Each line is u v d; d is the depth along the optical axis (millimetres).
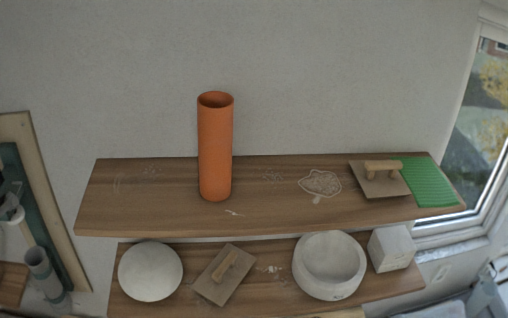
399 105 877
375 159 929
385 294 932
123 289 866
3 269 1021
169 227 697
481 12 783
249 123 861
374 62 799
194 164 868
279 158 908
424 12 729
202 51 745
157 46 725
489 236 1415
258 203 770
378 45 774
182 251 1044
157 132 846
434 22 745
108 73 742
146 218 711
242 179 833
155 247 942
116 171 826
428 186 840
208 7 691
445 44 782
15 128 760
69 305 1040
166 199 762
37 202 905
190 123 843
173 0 672
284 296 933
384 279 978
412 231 1340
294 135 896
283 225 721
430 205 780
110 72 742
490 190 1314
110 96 775
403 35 763
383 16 732
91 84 751
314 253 1037
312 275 966
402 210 766
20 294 975
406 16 734
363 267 946
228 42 740
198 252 1046
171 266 905
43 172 848
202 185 757
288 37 747
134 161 863
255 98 825
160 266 889
